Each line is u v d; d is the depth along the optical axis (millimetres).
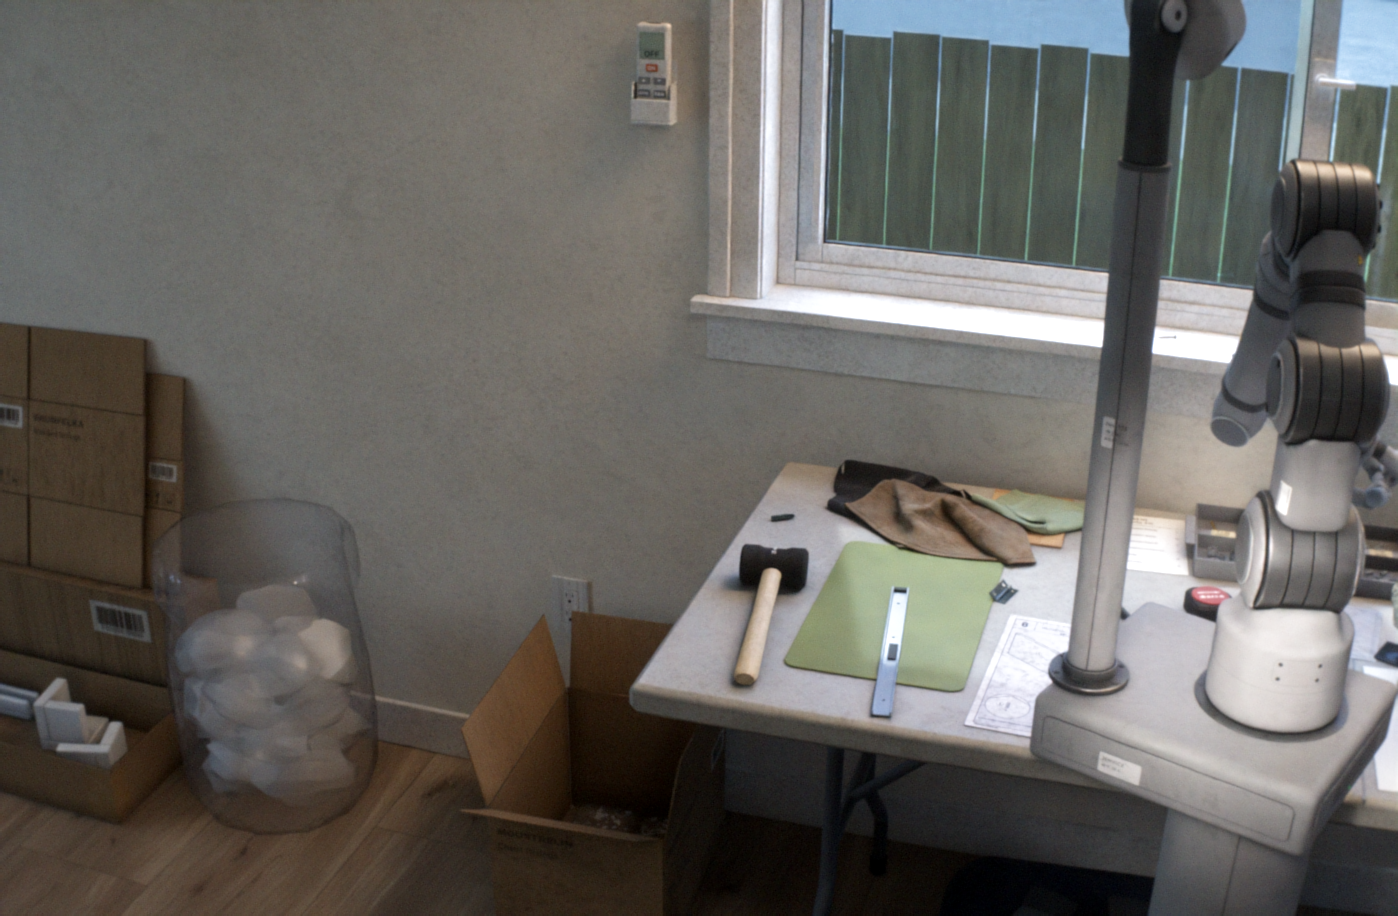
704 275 2662
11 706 3256
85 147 2944
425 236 2792
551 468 2892
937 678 2060
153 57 2824
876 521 2466
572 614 2905
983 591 2276
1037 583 2303
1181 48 1492
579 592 2969
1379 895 2692
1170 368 2463
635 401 2789
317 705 2867
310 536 3120
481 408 2889
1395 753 1879
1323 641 1593
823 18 2510
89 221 3005
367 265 2850
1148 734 1639
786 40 2558
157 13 2787
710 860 2884
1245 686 1629
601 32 2555
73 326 3114
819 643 2142
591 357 2783
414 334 2874
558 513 2923
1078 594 1700
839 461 2715
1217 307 2512
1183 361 2422
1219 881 1684
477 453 2928
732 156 2560
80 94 2903
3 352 3171
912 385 2624
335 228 2842
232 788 3078
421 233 2793
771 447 2744
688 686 2046
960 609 2228
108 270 3034
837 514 2511
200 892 2777
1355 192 1524
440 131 2707
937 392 2615
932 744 1944
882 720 1974
